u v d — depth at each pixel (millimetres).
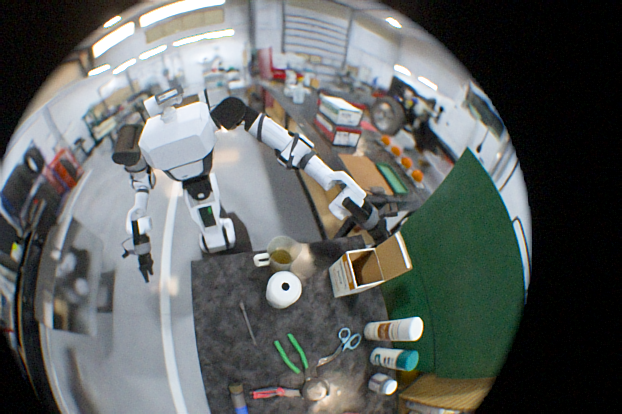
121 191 2114
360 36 2643
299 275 585
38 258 555
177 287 1462
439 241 390
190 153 497
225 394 402
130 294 1410
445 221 347
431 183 2267
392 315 725
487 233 152
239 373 439
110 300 1361
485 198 140
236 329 506
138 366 1079
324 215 1385
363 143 910
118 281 1465
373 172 757
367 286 424
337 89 5335
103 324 1225
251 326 511
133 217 643
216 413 363
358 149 863
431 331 418
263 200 1890
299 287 430
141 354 1143
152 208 1896
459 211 271
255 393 393
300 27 3043
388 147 883
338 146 859
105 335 1170
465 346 178
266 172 2106
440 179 2423
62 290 563
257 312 531
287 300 414
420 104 1375
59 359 760
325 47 4164
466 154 167
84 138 2921
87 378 822
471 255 232
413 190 723
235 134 2613
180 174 587
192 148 480
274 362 456
